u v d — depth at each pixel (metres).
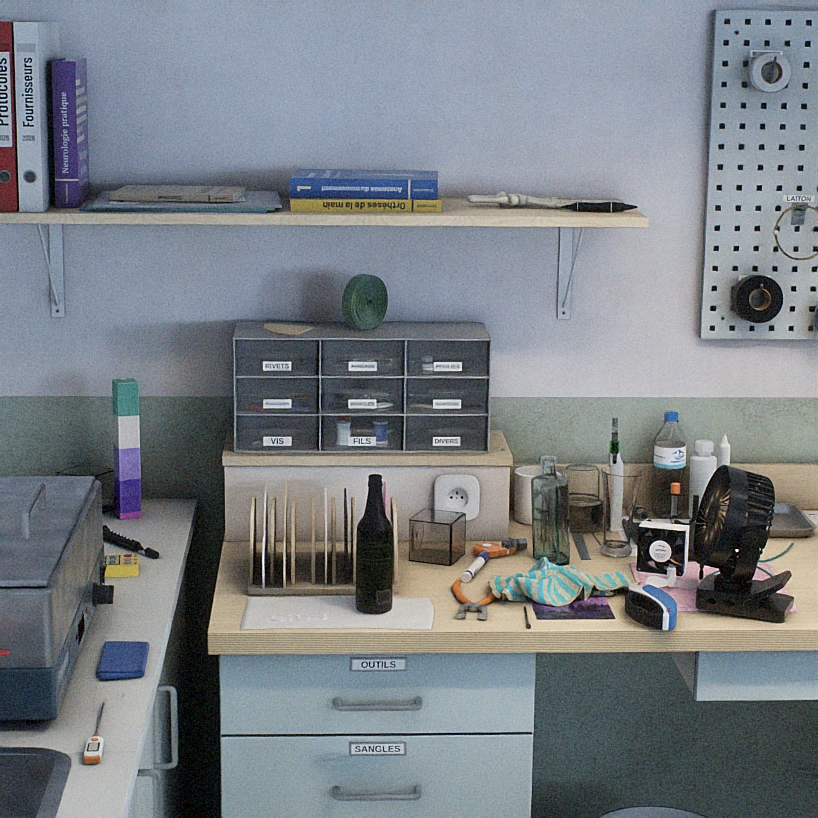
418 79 3.280
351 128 3.293
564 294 3.377
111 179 3.290
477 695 2.824
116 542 3.127
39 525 2.536
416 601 2.911
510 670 2.818
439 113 3.295
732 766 3.611
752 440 3.463
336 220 3.028
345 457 3.197
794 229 3.377
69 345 3.354
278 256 3.338
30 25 2.948
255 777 2.835
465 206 3.184
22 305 3.333
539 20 3.268
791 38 3.277
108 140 3.275
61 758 2.238
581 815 3.617
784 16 3.267
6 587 2.300
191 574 3.463
